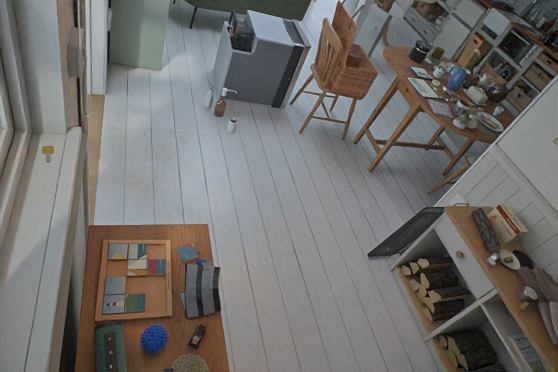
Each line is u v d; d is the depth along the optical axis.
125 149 2.331
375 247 2.279
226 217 2.226
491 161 2.148
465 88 2.870
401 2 6.694
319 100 2.889
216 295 1.019
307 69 3.889
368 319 2.065
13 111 0.771
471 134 2.376
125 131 2.435
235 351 1.716
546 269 1.849
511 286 1.705
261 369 1.699
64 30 0.792
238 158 2.614
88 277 1.000
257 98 3.090
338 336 1.936
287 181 2.618
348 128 3.362
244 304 1.887
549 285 1.688
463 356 1.912
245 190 2.427
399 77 2.671
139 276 1.041
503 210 1.920
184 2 4.014
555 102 1.855
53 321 0.618
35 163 0.811
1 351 0.567
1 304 0.609
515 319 1.603
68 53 0.852
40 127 0.862
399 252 2.465
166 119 2.645
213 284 1.019
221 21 3.995
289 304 1.970
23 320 0.604
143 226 1.159
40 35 0.718
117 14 2.623
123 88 2.722
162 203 2.144
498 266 1.771
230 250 2.078
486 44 4.927
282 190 2.540
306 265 2.178
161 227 1.178
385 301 2.187
